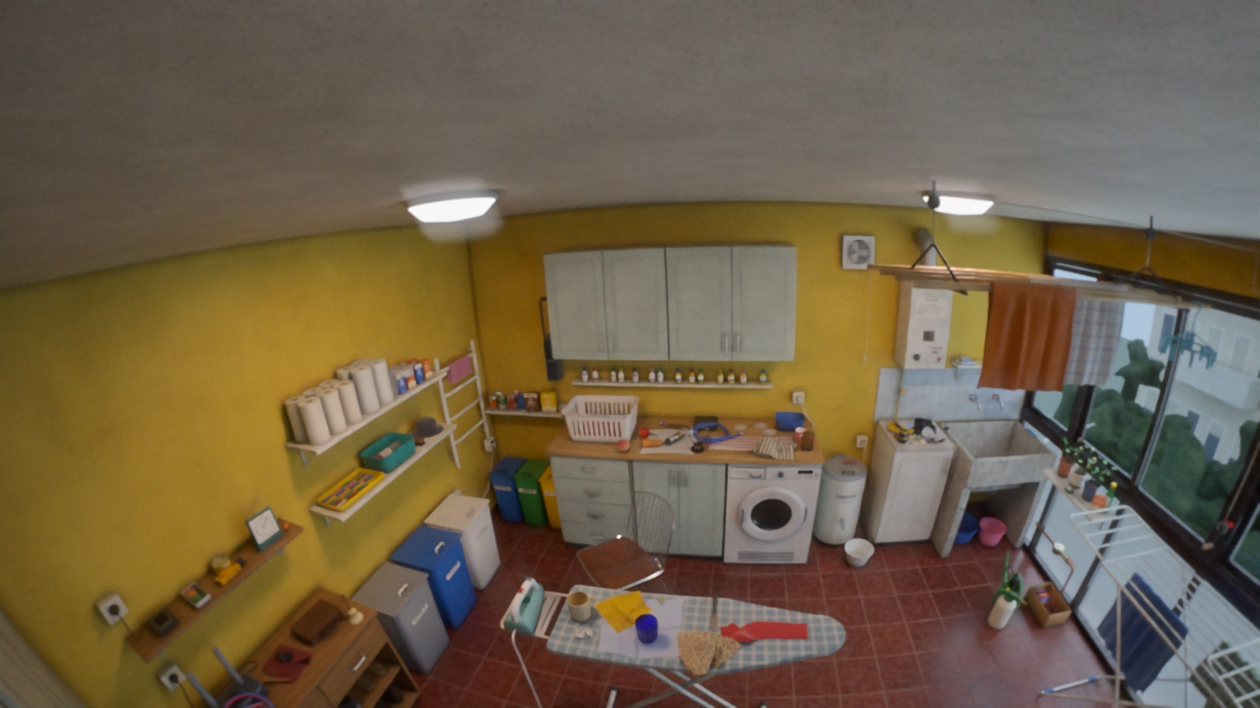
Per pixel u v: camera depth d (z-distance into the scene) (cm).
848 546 290.7
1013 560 246.7
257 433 148.9
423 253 271.9
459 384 320.2
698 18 25.1
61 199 22.6
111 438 81.8
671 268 273.7
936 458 263.4
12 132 10.2
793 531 279.4
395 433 237.8
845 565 282.8
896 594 246.8
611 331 292.5
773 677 203.0
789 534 280.7
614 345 295.0
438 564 226.8
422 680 197.5
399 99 34.3
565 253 282.3
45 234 29.2
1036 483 243.6
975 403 290.8
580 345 299.1
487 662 216.8
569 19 24.4
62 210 25.2
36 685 30.7
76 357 70.5
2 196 15.4
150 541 91.0
